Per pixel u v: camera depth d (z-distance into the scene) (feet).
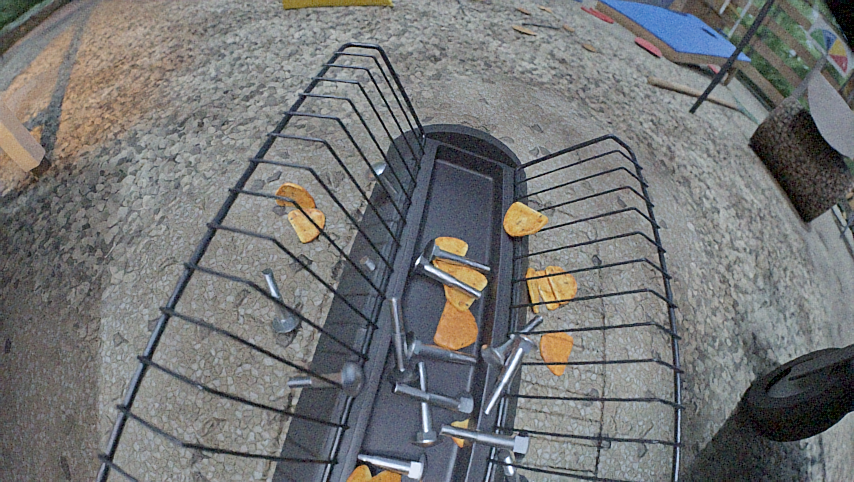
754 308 0.966
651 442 0.382
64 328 0.860
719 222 1.201
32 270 0.968
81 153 1.289
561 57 1.939
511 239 0.888
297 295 0.936
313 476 0.582
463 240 0.953
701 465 0.665
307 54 1.651
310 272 0.528
